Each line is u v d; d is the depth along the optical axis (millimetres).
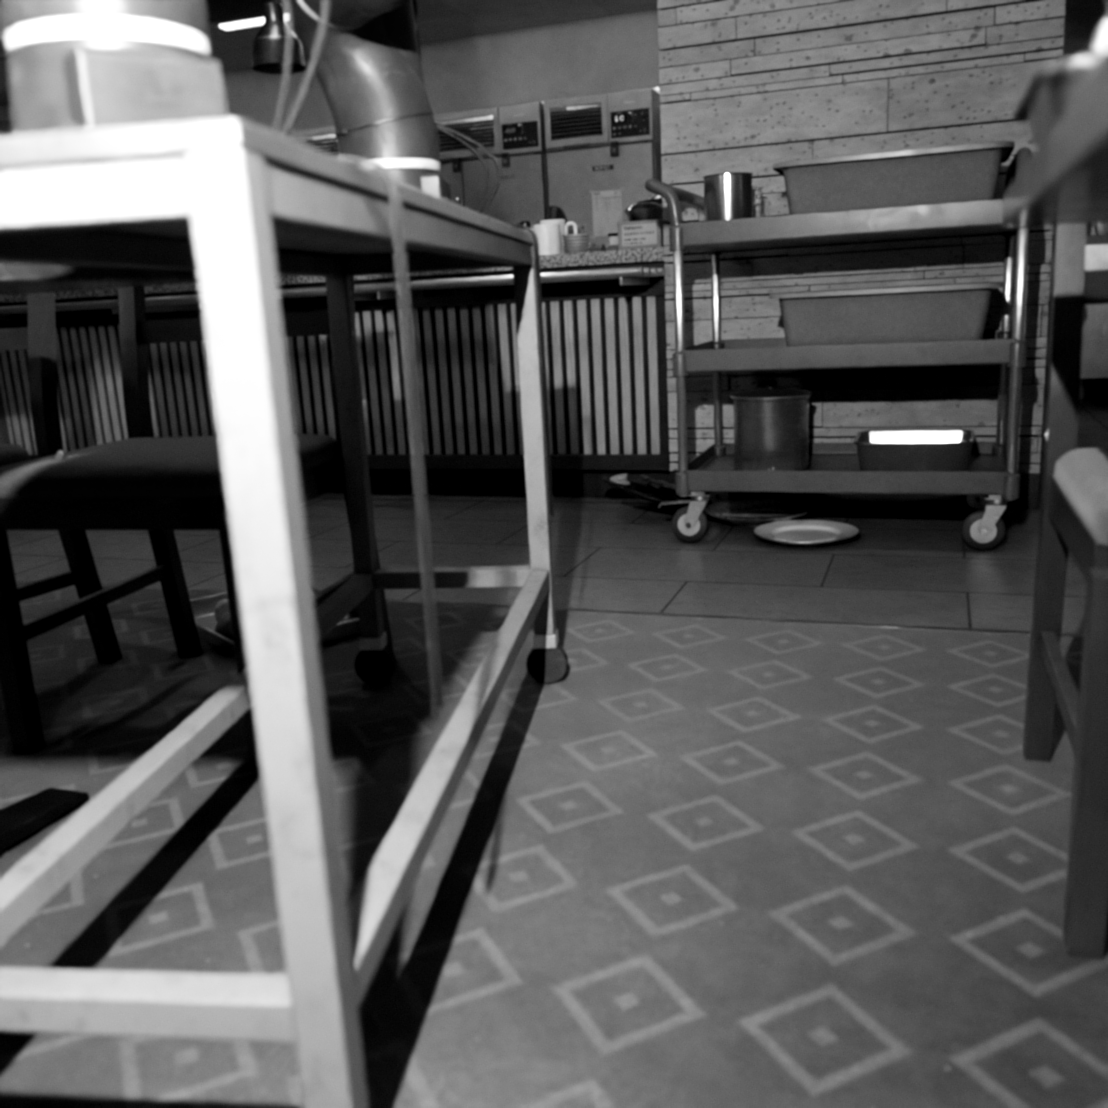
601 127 7186
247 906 1187
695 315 3163
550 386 3425
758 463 2805
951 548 2595
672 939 1085
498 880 1213
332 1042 692
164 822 1396
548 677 1819
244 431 600
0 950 1128
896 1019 950
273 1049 954
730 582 2398
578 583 2458
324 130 7703
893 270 2952
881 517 2978
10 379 4152
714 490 2709
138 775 1050
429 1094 889
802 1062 903
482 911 1153
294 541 626
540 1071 909
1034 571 2356
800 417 2785
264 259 590
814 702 1682
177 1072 931
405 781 1479
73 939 1141
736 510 3093
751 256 3069
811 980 1009
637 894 1169
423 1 7049
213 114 733
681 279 2614
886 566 2462
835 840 1261
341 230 739
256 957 1092
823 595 2259
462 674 1894
